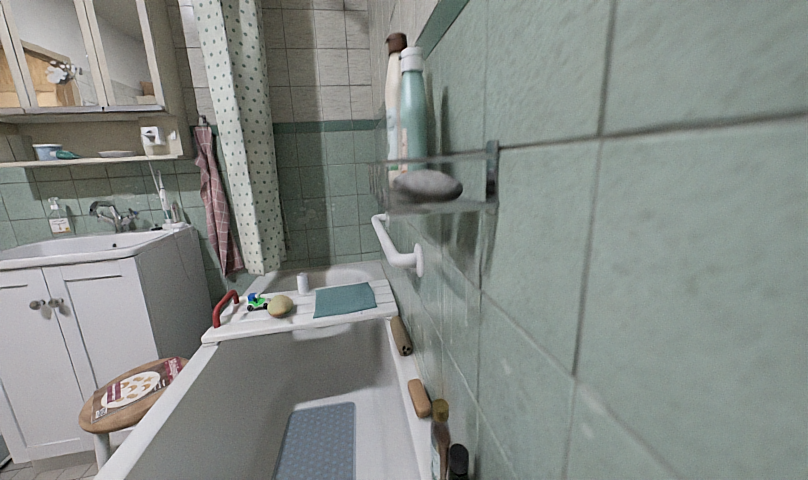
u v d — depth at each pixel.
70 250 1.276
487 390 0.354
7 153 1.202
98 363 1.098
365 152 1.535
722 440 0.123
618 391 0.171
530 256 0.248
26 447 1.111
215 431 0.866
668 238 0.138
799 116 0.097
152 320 1.107
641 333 0.155
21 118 1.152
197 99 1.353
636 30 0.146
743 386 0.115
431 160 0.272
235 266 1.513
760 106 0.104
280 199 1.446
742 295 0.113
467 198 0.351
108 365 1.106
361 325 1.542
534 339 0.251
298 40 1.376
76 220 1.368
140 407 0.848
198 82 1.340
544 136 0.219
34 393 1.080
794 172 0.098
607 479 0.184
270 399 1.263
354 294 1.164
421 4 0.508
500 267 0.300
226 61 1.033
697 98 0.123
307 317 1.014
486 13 0.292
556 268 0.217
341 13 1.385
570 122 0.193
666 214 0.138
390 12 0.805
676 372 0.139
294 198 1.519
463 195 0.384
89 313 1.057
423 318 0.679
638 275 0.154
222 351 0.965
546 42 0.209
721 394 0.122
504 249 0.289
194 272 1.416
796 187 0.097
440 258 0.509
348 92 1.461
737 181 0.112
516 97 0.250
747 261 0.111
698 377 0.130
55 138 1.280
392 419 0.884
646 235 0.148
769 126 0.103
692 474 0.135
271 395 1.280
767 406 0.108
